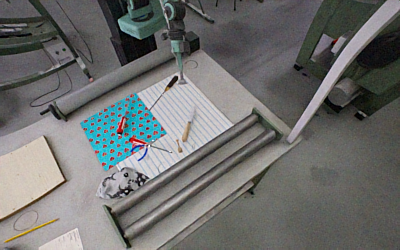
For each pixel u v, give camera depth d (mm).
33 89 2379
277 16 2861
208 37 2669
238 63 2431
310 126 2008
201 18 2875
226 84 1153
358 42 512
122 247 793
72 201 882
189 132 1020
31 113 2214
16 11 3008
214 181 902
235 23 2797
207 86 1151
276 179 1780
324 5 1782
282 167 1828
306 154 1875
